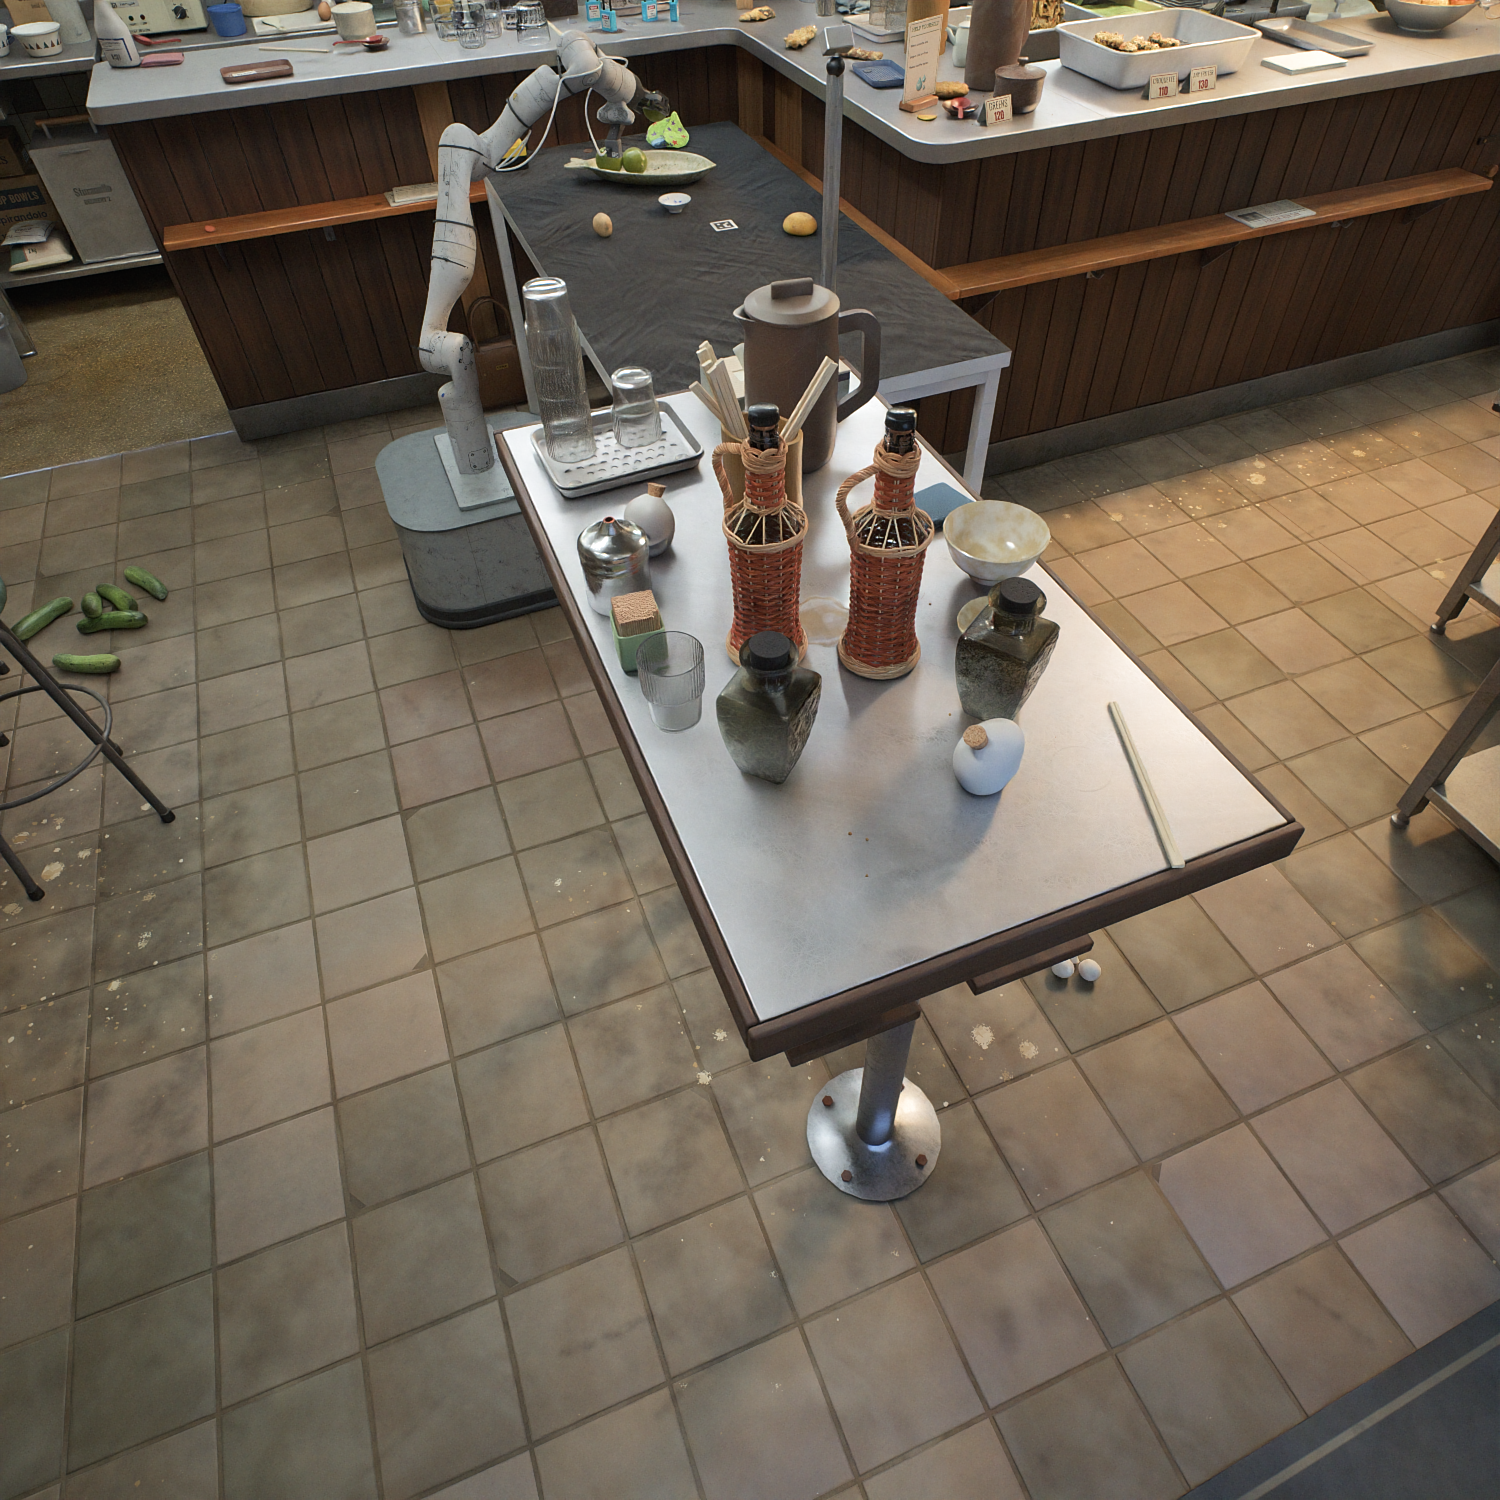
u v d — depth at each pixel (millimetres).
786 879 899
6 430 3263
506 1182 1621
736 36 2775
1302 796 2123
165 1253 1560
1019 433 2893
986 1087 1711
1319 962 1857
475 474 2466
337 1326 1486
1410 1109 1670
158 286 3996
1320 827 2067
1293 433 3084
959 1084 1717
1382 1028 1767
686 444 1381
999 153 2149
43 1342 1481
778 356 1218
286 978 1882
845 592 1170
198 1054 1782
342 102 2691
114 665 2439
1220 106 2267
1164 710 1030
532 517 1287
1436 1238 1535
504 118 2182
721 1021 1804
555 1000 1841
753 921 870
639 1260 1539
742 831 937
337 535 2832
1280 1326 1460
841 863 910
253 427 3163
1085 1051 1753
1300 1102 1682
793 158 2976
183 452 3148
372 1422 1406
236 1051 1784
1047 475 2958
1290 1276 1504
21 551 2813
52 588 2697
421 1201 1604
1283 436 3074
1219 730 2256
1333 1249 1528
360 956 1910
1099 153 2385
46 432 3249
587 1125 1683
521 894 1998
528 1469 1364
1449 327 3270
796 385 1241
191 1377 1446
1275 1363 1429
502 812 2143
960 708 1038
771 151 3025
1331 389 3258
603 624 1140
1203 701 2318
